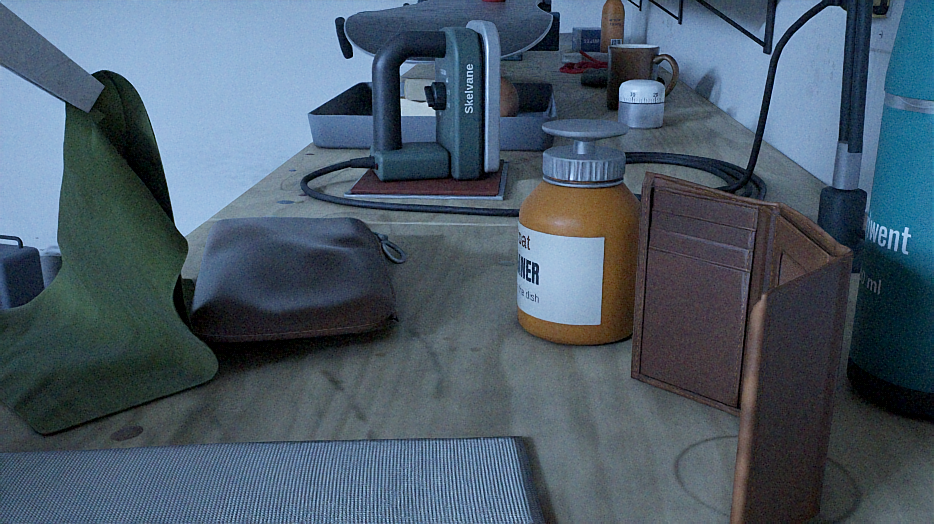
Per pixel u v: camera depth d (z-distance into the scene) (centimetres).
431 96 90.3
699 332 43.7
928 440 41.1
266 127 301.0
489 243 71.2
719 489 37.1
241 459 38.7
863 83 63.0
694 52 170.5
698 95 159.3
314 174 89.3
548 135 107.3
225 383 46.8
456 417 43.2
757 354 27.8
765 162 102.2
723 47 144.4
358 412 43.7
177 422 42.7
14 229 318.4
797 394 31.0
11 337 51.7
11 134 308.0
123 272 45.0
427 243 71.2
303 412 43.7
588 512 35.5
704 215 42.4
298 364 49.0
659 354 45.7
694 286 43.4
